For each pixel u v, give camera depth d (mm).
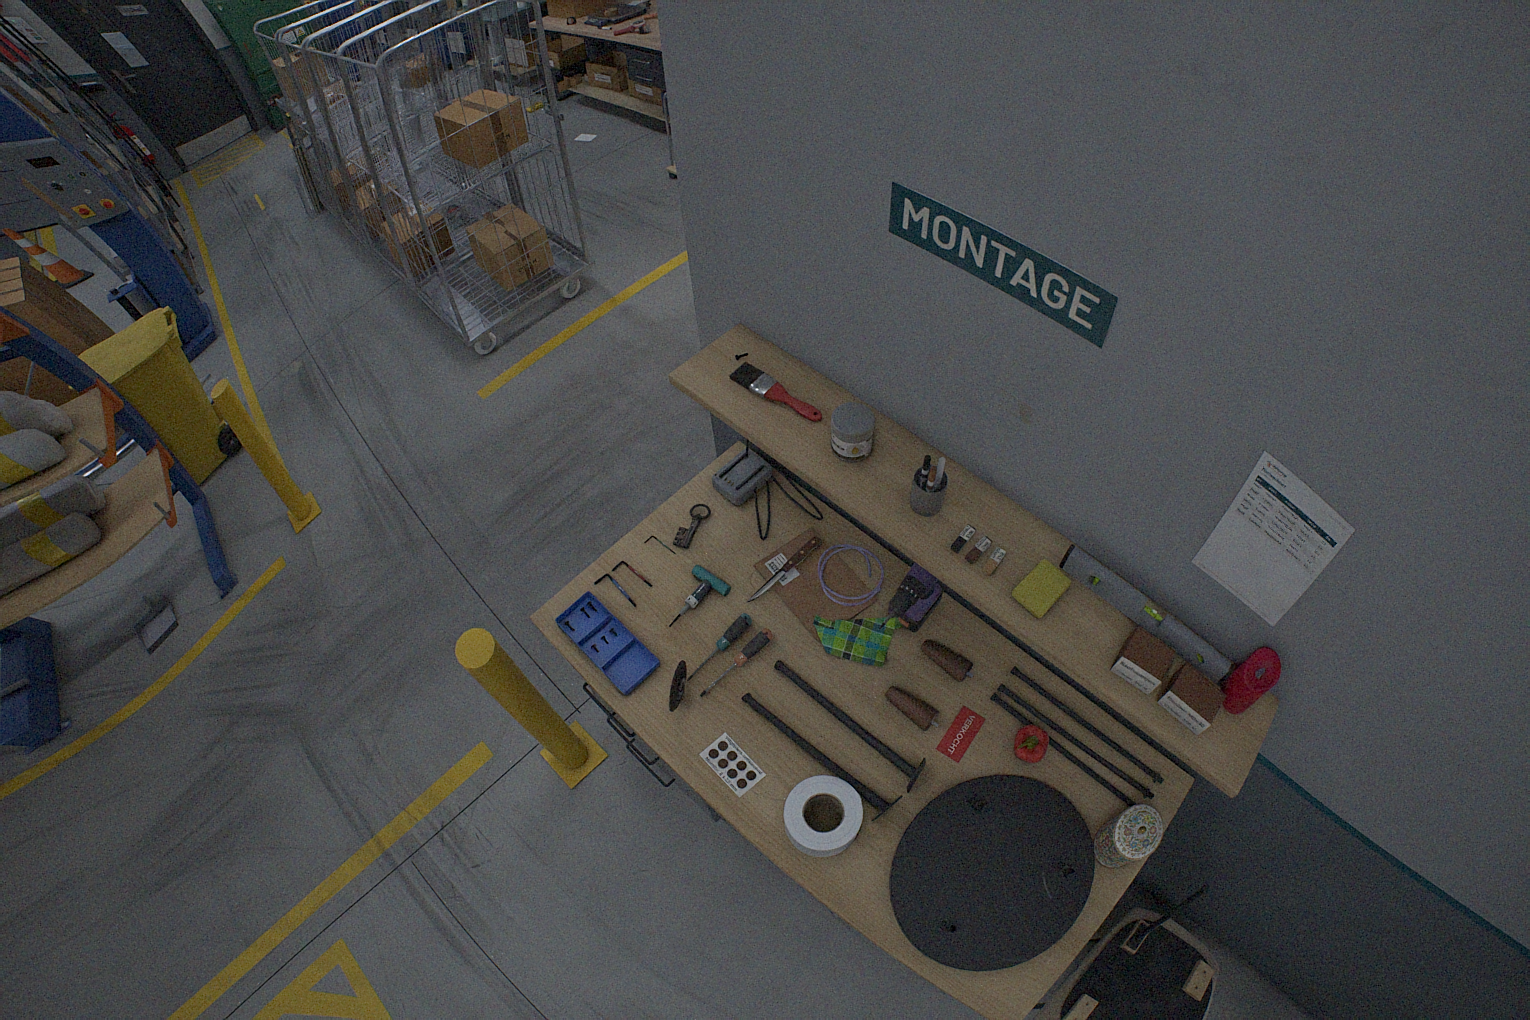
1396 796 918
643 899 2076
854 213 1198
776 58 1072
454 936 1934
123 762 2198
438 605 2733
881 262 1230
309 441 3295
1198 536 1054
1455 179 469
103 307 4505
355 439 3283
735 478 1890
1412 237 514
